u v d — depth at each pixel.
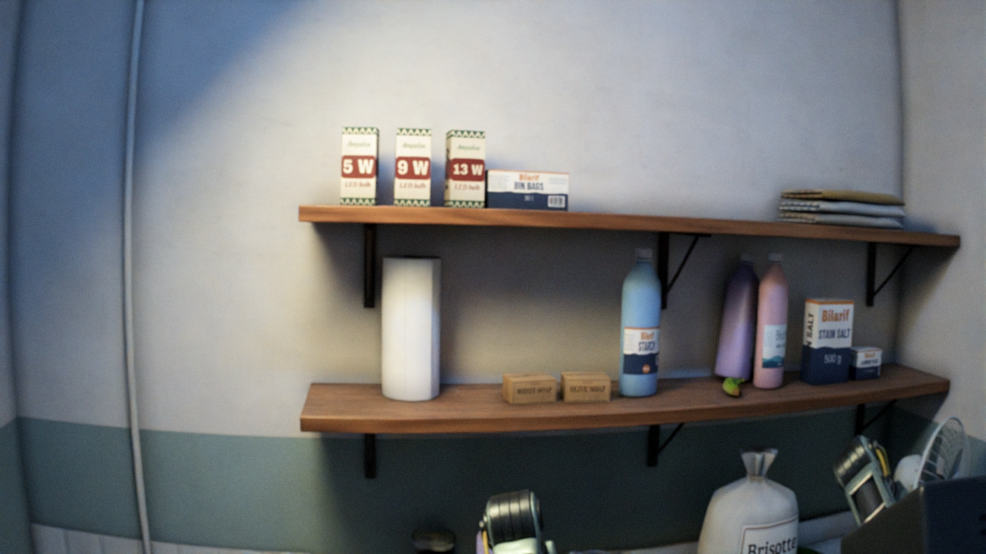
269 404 1.344
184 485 1.319
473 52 1.372
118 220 1.263
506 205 1.249
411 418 1.161
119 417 1.285
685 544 1.514
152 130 1.265
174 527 1.319
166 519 1.315
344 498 1.382
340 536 1.385
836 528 1.600
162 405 1.302
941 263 1.439
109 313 1.270
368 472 1.380
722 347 1.464
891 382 1.398
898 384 1.376
